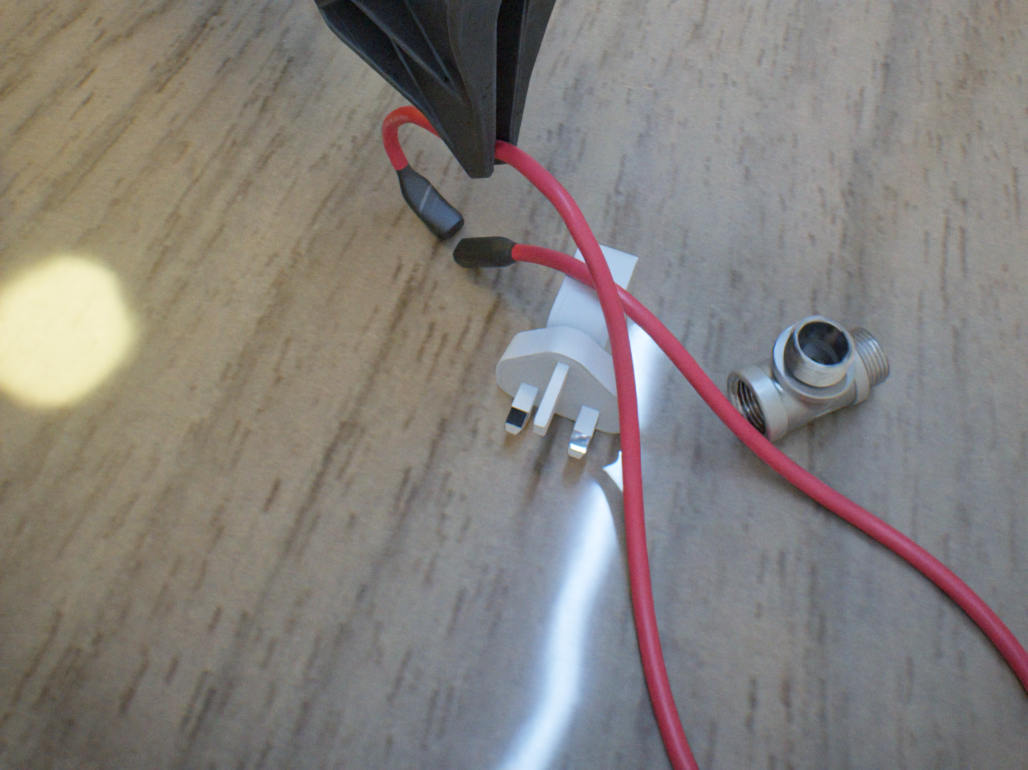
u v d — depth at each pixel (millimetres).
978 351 345
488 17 251
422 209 367
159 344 337
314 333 342
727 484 308
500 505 302
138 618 276
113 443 312
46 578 283
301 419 319
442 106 297
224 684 265
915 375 337
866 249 375
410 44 277
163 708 261
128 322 343
